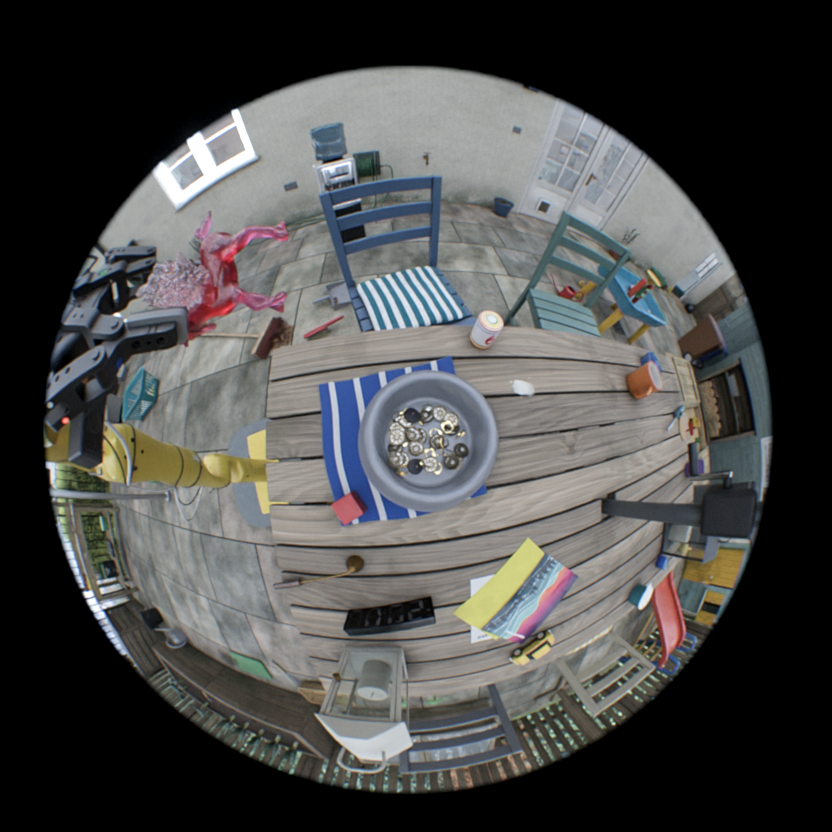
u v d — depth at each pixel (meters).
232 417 1.145
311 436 0.382
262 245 1.498
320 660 0.288
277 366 0.408
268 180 0.901
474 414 0.335
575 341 0.429
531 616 0.312
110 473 0.096
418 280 0.746
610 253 1.623
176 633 0.634
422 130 0.661
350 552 0.345
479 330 0.366
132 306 1.206
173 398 1.174
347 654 0.271
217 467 0.480
